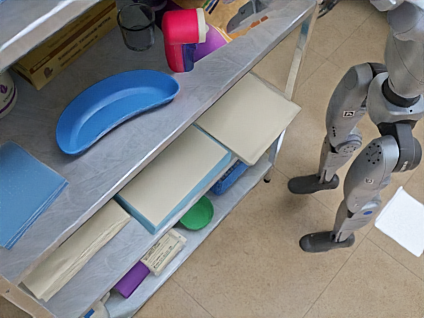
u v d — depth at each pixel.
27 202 0.836
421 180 1.952
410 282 1.756
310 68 2.213
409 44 1.002
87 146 0.887
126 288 1.498
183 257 1.619
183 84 0.990
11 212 0.827
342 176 1.954
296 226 1.849
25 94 0.971
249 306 1.704
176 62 0.967
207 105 0.981
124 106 0.960
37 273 1.133
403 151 1.195
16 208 0.831
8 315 1.675
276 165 1.972
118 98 0.968
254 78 1.490
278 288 1.736
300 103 2.120
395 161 1.200
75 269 1.181
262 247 1.807
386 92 1.194
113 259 1.223
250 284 1.741
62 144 0.883
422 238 1.836
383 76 1.231
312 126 2.064
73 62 1.012
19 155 0.859
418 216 1.878
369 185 1.291
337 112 1.419
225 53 1.031
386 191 1.926
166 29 0.887
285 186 1.928
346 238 1.782
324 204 1.895
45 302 1.170
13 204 0.834
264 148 1.371
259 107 1.432
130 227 1.265
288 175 1.952
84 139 0.922
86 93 0.930
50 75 0.979
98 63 1.012
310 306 1.708
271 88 1.472
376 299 1.724
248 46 1.041
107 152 0.912
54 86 0.982
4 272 0.801
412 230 1.850
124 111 0.954
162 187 1.279
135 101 0.966
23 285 1.188
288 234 1.833
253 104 1.438
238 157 1.366
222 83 0.993
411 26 0.740
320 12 2.296
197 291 1.726
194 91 0.982
